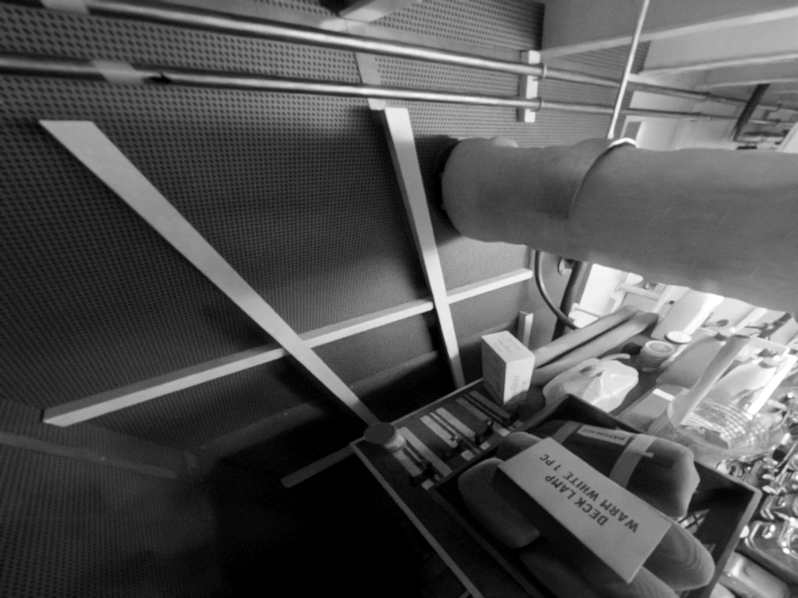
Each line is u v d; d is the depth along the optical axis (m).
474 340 1.334
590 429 0.451
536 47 0.647
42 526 0.418
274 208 0.566
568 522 0.222
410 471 0.658
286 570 0.769
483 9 0.548
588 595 0.248
